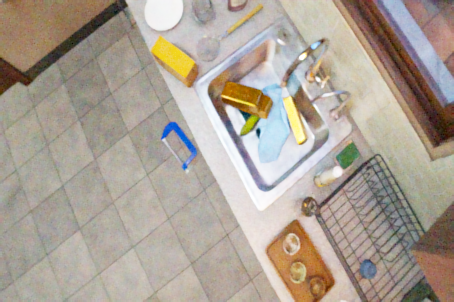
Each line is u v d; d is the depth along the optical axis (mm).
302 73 1324
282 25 1373
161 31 1374
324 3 1070
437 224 614
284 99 1396
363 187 1220
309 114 1382
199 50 1352
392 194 1212
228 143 1262
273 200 1211
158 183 2112
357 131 1270
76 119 2214
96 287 1964
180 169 2132
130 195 2095
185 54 1238
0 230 2041
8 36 1854
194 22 1382
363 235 1180
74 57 2321
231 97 1374
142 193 2098
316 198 1214
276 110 1439
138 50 2325
